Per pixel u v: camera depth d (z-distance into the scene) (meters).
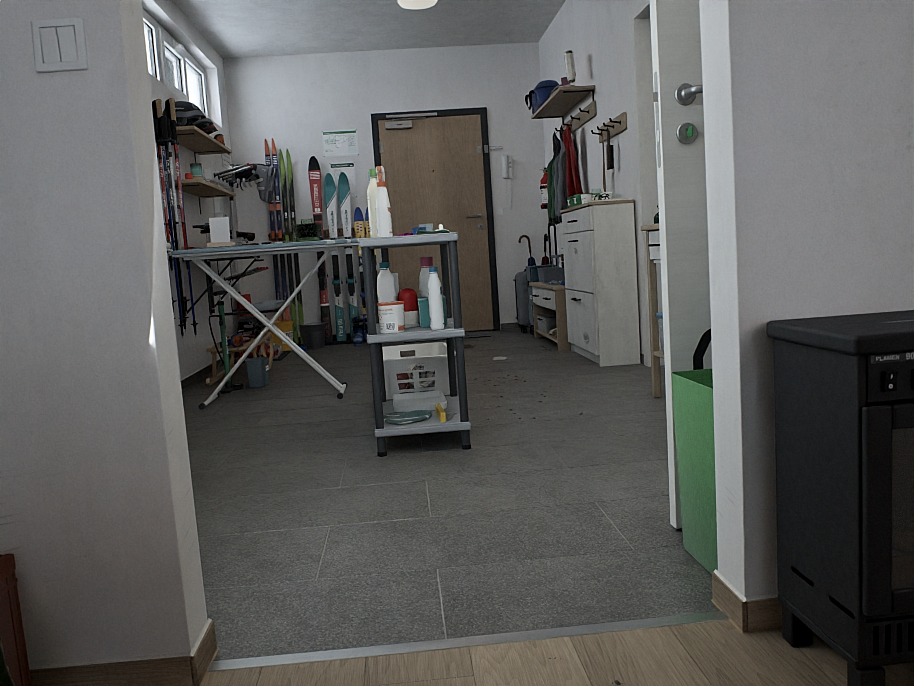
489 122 7.197
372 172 2.978
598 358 4.853
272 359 5.853
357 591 1.740
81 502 1.332
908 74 1.356
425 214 7.230
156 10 5.112
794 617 1.364
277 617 1.636
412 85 7.112
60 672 1.352
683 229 1.884
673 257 1.888
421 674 1.373
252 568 1.914
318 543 2.058
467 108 7.155
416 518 2.209
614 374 4.423
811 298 1.387
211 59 6.509
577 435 3.049
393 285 3.076
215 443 3.343
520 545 1.949
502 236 7.318
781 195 1.363
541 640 1.464
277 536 2.132
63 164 1.271
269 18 5.931
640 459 2.649
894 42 1.348
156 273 1.346
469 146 7.193
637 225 4.654
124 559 1.348
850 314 1.395
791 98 1.346
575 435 3.052
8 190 1.269
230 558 1.991
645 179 4.498
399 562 1.892
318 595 1.732
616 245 4.668
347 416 3.739
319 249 4.252
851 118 1.357
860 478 1.119
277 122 7.061
